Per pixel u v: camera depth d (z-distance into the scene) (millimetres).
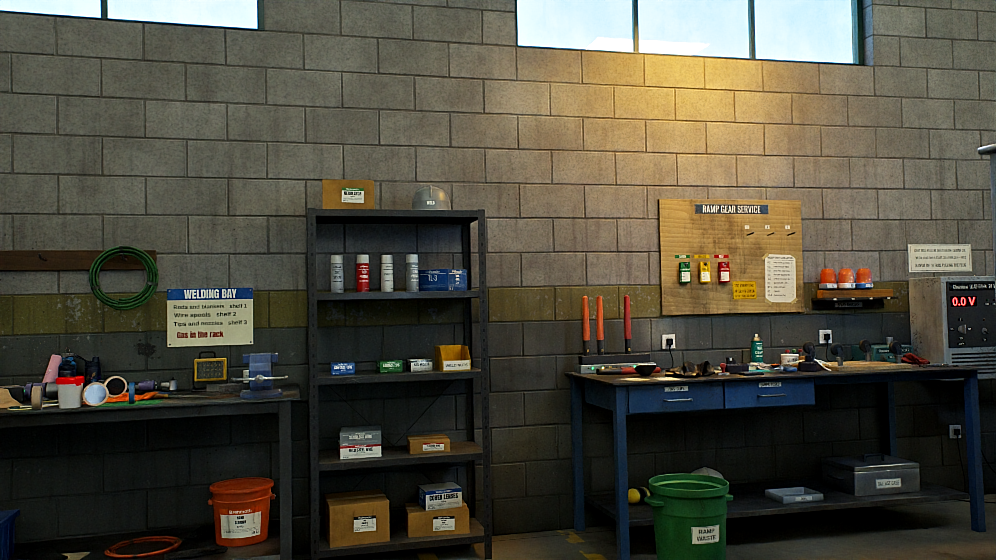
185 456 4262
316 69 4501
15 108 4135
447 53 4687
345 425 4464
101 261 4142
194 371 4137
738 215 5073
